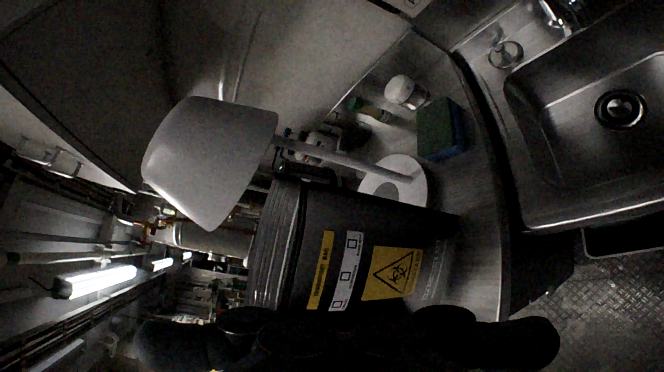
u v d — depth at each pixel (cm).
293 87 48.0
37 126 12.6
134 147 39.4
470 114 26.3
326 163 67.0
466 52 30.7
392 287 17.5
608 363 21.8
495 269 17.8
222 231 89.1
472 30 26.8
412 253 19.0
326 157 26.4
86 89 17.6
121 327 113.5
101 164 27.9
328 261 15.1
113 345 83.9
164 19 26.3
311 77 44.6
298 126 64.1
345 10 27.9
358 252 16.3
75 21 9.8
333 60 39.4
